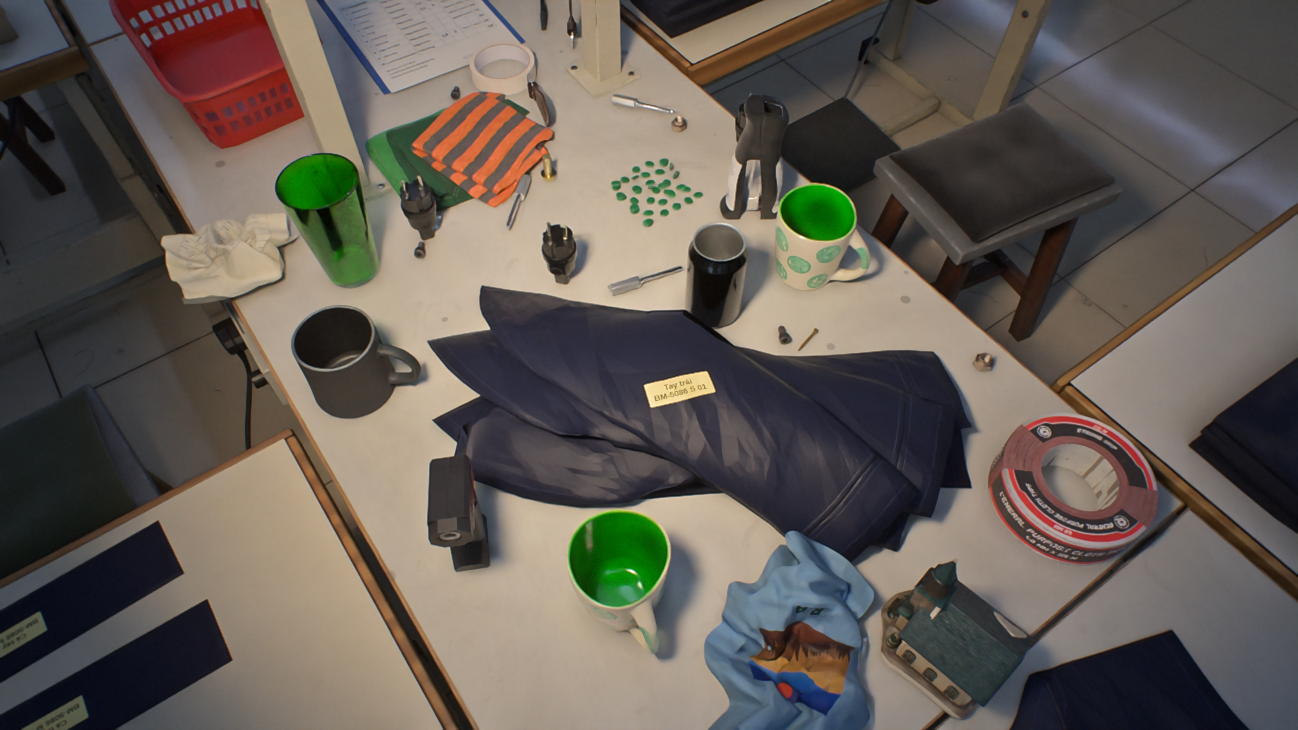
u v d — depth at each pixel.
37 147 2.288
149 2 1.254
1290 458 0.855
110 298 2.001
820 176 2.117
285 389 0.967
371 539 0.865
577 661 0.797
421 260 1.072
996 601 0.829
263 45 1.311
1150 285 2.020
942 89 2.322
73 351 1.916
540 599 0.830
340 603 0.828
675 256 1.076
